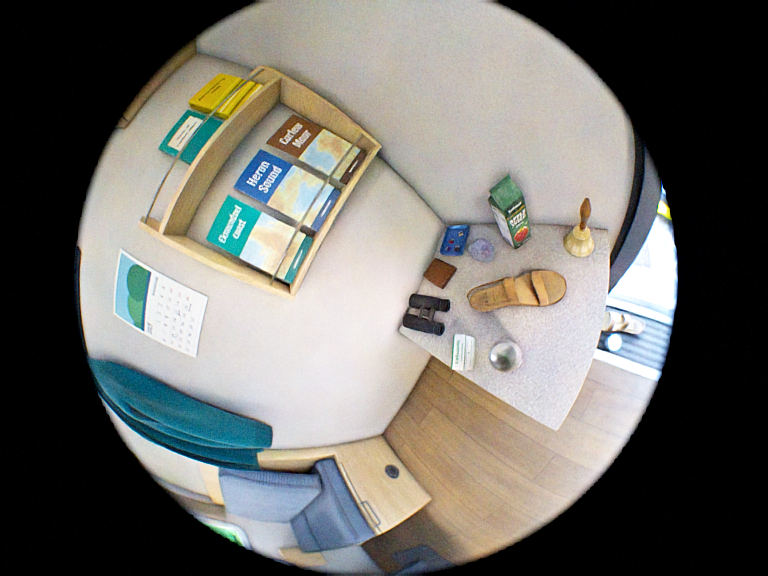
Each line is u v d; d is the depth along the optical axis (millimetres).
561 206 242
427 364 797
